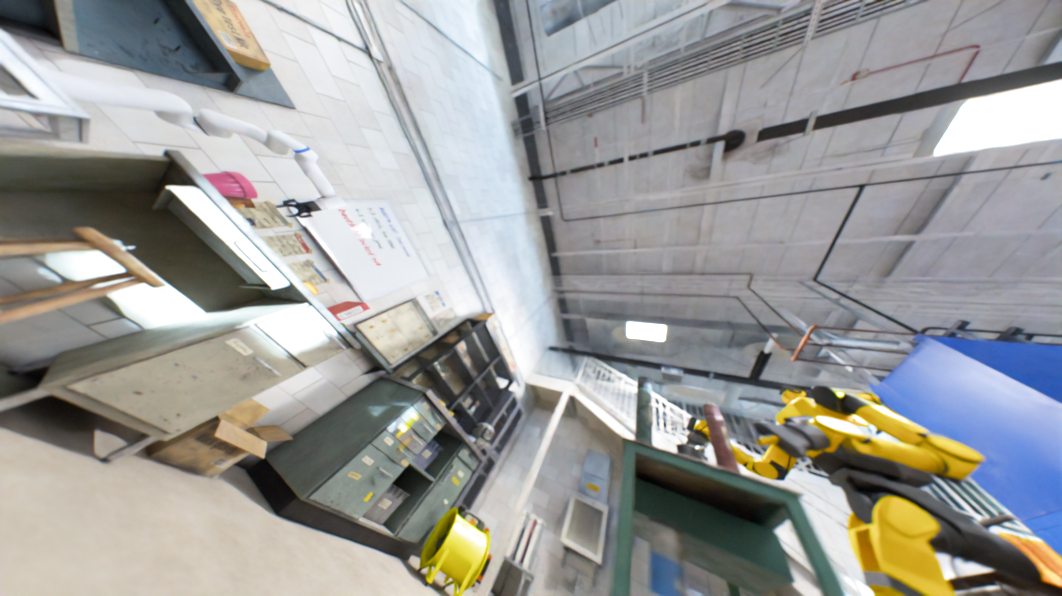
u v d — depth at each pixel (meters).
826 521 2.822
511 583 2.699
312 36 1.574
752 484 0.605
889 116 2.944
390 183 2.087
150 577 0.504
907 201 3.285
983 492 2.895
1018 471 1.414
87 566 0.450
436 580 1.762
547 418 4.782
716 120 3.578
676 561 0.538
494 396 3.358
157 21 1.056
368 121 1.905
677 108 3.320
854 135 3.138
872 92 2.894
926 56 2.623
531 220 4.647
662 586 0.505
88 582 0.428
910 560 0.571
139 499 0.678
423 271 2.420
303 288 1.076
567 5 2.657
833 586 0.439
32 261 0.881
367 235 1.922
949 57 2.487
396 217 2.137
